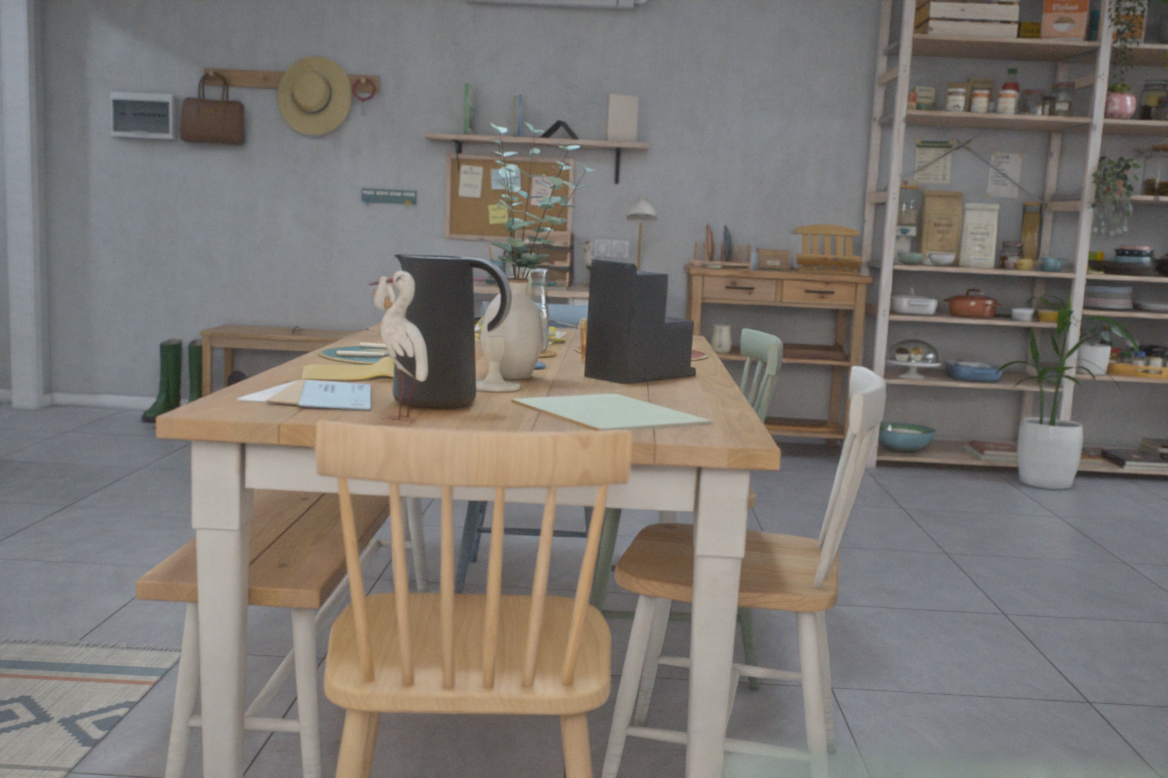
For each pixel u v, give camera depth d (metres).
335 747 2.260
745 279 5.127
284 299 5.668
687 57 5.438
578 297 4.997
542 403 1.880
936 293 5.565
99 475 4.355
